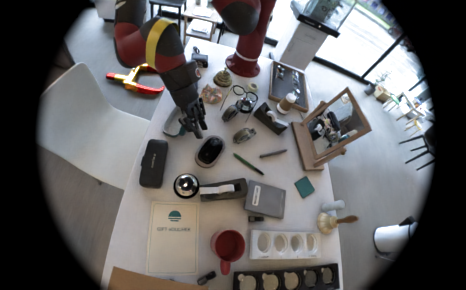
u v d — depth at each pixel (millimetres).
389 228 1314
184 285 325
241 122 712
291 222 552
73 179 1004
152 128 588
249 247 478
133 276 304
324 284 448
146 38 332
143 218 441
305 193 617
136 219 434
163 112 634
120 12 372
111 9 1780
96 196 1008
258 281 424
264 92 852
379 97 2966
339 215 1446
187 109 454
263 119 721
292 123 773
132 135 854
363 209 1553
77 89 635
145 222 437
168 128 603
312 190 632
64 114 603
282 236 513
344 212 1476
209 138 614
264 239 499
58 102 562
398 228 1215
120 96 1451
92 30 1824
